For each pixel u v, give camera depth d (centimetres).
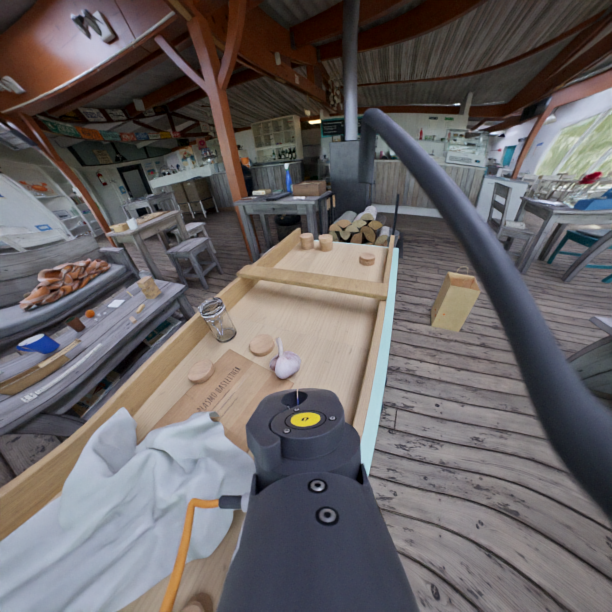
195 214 523.9
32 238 175.5
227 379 34.7
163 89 266.3
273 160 552.9
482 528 56.5
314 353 38.7
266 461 8.4
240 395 32.2
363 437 27.5
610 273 179.4
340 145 190.0
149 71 214.4
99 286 144.9
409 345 130.1
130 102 298.9
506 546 53.8
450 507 62.0
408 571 51.3
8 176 386.7
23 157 405.4
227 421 28.7
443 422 89.9
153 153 653.7
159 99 278.7
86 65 149.7
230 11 100.1
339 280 46.0
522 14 206.2
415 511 63.1
